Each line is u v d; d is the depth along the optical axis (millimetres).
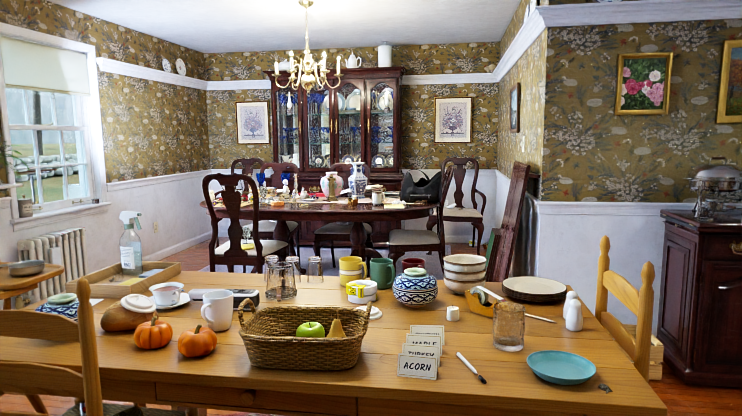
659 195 2894
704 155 2825
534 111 3277
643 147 2872
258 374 1157
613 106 2867
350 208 3739
